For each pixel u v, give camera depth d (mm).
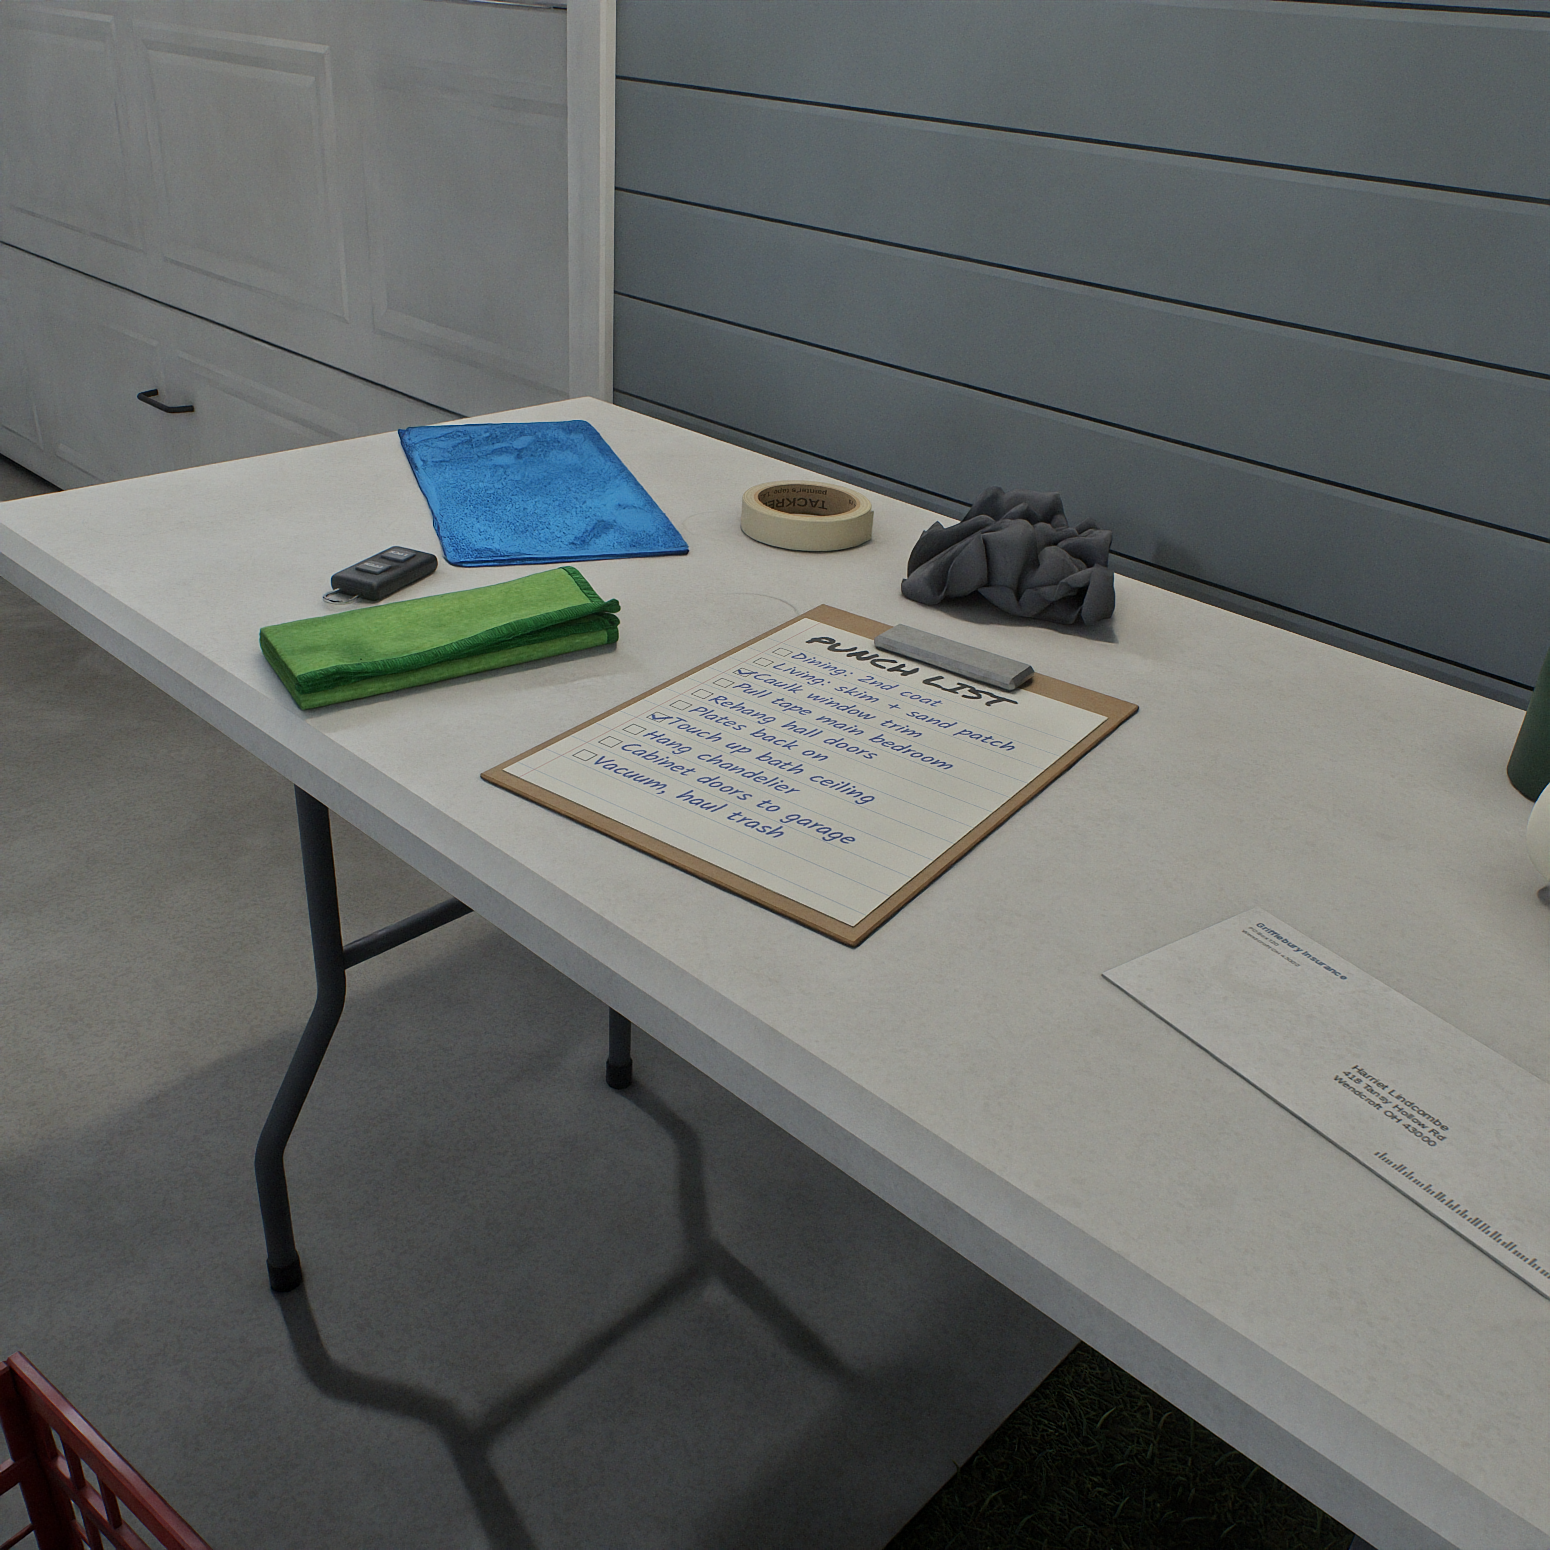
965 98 1151
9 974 1735
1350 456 1029
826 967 613
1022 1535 1186
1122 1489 1200
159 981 1741
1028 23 1094
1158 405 1119
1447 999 621
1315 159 982
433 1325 1327
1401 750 833
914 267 1236
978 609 984
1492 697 1014
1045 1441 1265
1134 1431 1280
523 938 666
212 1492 1170
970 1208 510
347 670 789
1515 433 949
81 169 2637
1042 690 867
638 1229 1444
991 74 1128
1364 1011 607
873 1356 1328
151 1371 1266
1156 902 674
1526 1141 542
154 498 1076
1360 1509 429
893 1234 1460
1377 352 994
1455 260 941
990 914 656
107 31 2412
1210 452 1102
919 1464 1233
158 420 2750
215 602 913
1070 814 742
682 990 601
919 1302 1386
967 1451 1247
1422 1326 463
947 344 1237
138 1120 1534
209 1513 1154
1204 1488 1234
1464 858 728
